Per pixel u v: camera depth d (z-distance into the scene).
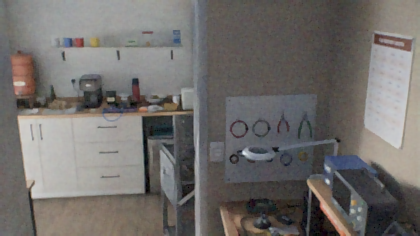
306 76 2.290
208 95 2.269
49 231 3.622
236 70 2.245
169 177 3.019
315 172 2.453
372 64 1.820
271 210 2.156
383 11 1.722
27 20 4.180
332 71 2.286
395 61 1.632
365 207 1.397
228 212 2.319
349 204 1.523
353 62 2.021
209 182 2.409
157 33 4.328
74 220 3.801
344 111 2.141
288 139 2.357
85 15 4.217
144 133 4.385
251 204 2.324
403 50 1.573
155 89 4.484
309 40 2.238
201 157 2.349
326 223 2.213
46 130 3.989
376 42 1.779
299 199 2.477
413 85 1.522
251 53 2.228
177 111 4.050
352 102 2.044
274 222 2.224
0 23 2.017
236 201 2.457
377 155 1.808
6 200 2.031
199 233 2.482
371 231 1.412
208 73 2.236
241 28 2.187
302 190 2.477
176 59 4.417
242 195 2.450
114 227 3.681
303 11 2.193
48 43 4.258
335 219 1.606
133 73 4.417
